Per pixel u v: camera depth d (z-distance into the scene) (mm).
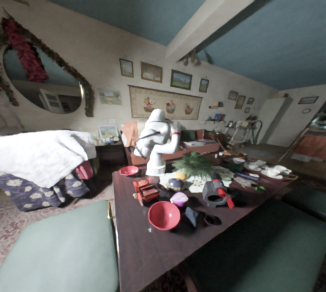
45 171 723
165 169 759
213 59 1762
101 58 1284
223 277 340
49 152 717
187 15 1025
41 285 310
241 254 399
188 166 632
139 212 411
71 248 399
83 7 985
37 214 864
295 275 352
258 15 1000
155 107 1865
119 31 1238
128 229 348
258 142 3650
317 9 928
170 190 542
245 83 2574
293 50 1469
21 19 945
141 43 1379
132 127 1259
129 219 381
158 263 269
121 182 592
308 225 523
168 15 1032
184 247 305
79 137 870
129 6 961
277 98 3051
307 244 443
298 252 414
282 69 2012
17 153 646
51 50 1068
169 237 329
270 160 2264
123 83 1500
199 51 1566
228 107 2719
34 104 1223
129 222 371
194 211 386
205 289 318
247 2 776
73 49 1156
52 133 724
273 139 3759
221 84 2268
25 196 796
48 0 935
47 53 1060
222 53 1593
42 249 393
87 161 915
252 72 2183
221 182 403
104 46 1247
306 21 1042
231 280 334
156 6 953
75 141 800
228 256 392
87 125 1551
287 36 1233
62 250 392
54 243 412
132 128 1257
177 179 572
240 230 486
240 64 1888
